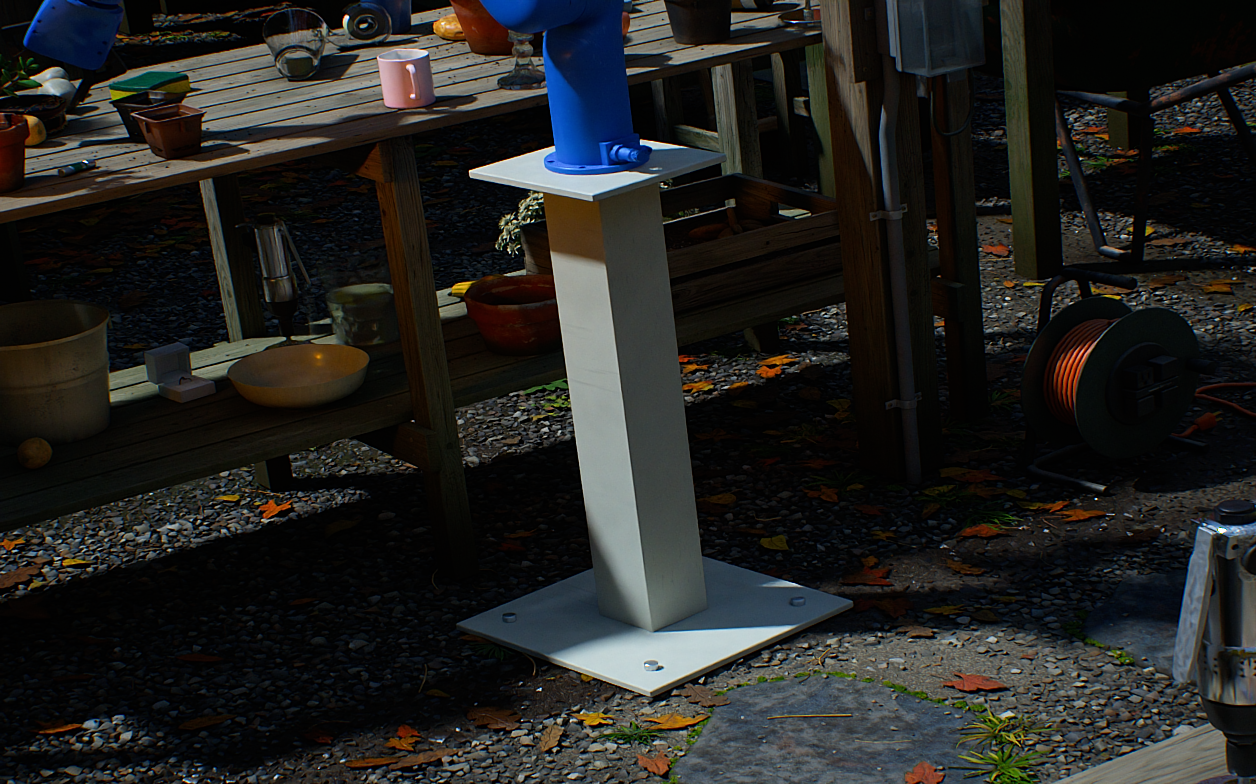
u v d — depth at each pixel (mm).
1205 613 1792
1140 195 5300
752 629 3962
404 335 4087
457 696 3868
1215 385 4733
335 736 3786
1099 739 3617
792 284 4567
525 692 3865
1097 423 4331
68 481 3988
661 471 3905
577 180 3677
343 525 4459
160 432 4143
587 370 3851
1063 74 5363
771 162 6241
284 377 4276
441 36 4377
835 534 4294
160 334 5443
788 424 4746
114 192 3724
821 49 5621
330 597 4210
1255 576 1781
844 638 3945
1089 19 5179
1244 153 6030
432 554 4343
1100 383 4310
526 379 4242
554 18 3578
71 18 3844
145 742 3807
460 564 4223
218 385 4318
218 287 5707
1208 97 6477
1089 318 4410
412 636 4067
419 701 3863
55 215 6266
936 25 4104
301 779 3678
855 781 3548
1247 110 6353
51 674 4041
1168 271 5333
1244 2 5303
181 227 6097
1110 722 3662
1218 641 1806
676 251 4419
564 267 3801
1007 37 5184
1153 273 5328
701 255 4446
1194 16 5251
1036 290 5296
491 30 4231
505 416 4884
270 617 4172
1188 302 5151
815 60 5648
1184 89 5092
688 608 4010
